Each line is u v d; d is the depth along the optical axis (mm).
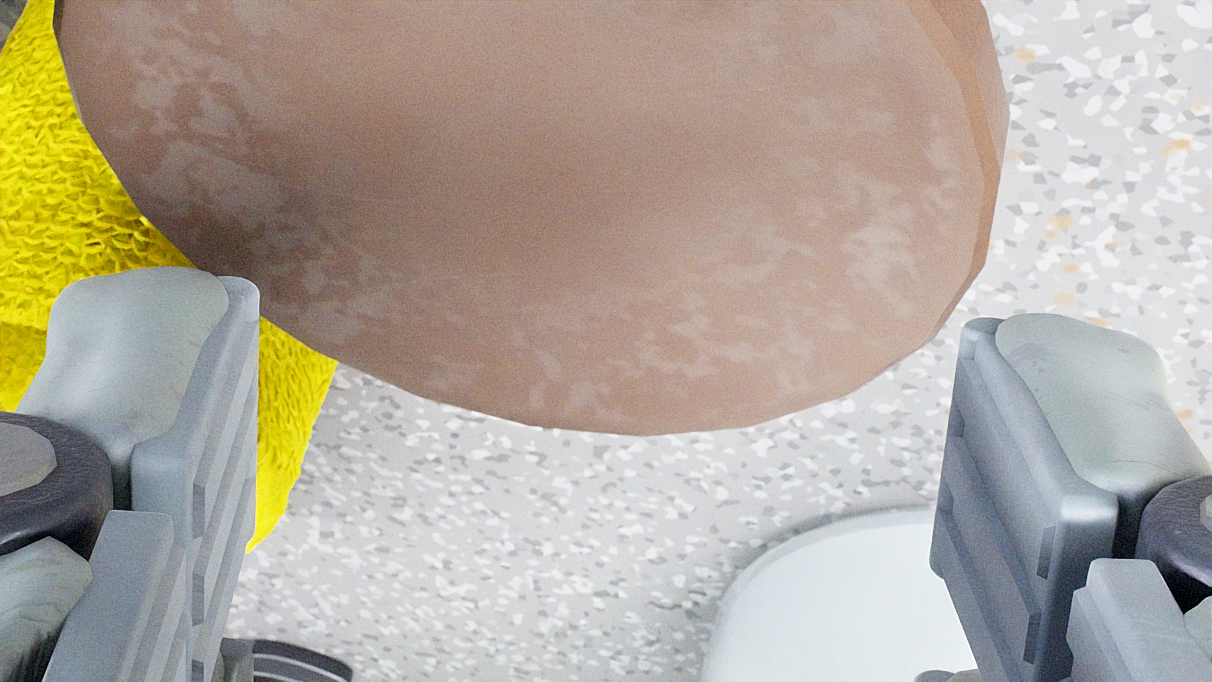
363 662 544
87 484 129
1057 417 147
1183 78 342
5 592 120
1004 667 147
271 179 273
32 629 116
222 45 256
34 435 133
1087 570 140
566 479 464
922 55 231
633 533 474
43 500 127
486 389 295
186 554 137
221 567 151
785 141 248
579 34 242
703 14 236
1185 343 389
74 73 263
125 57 262
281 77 258
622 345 283
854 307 267
